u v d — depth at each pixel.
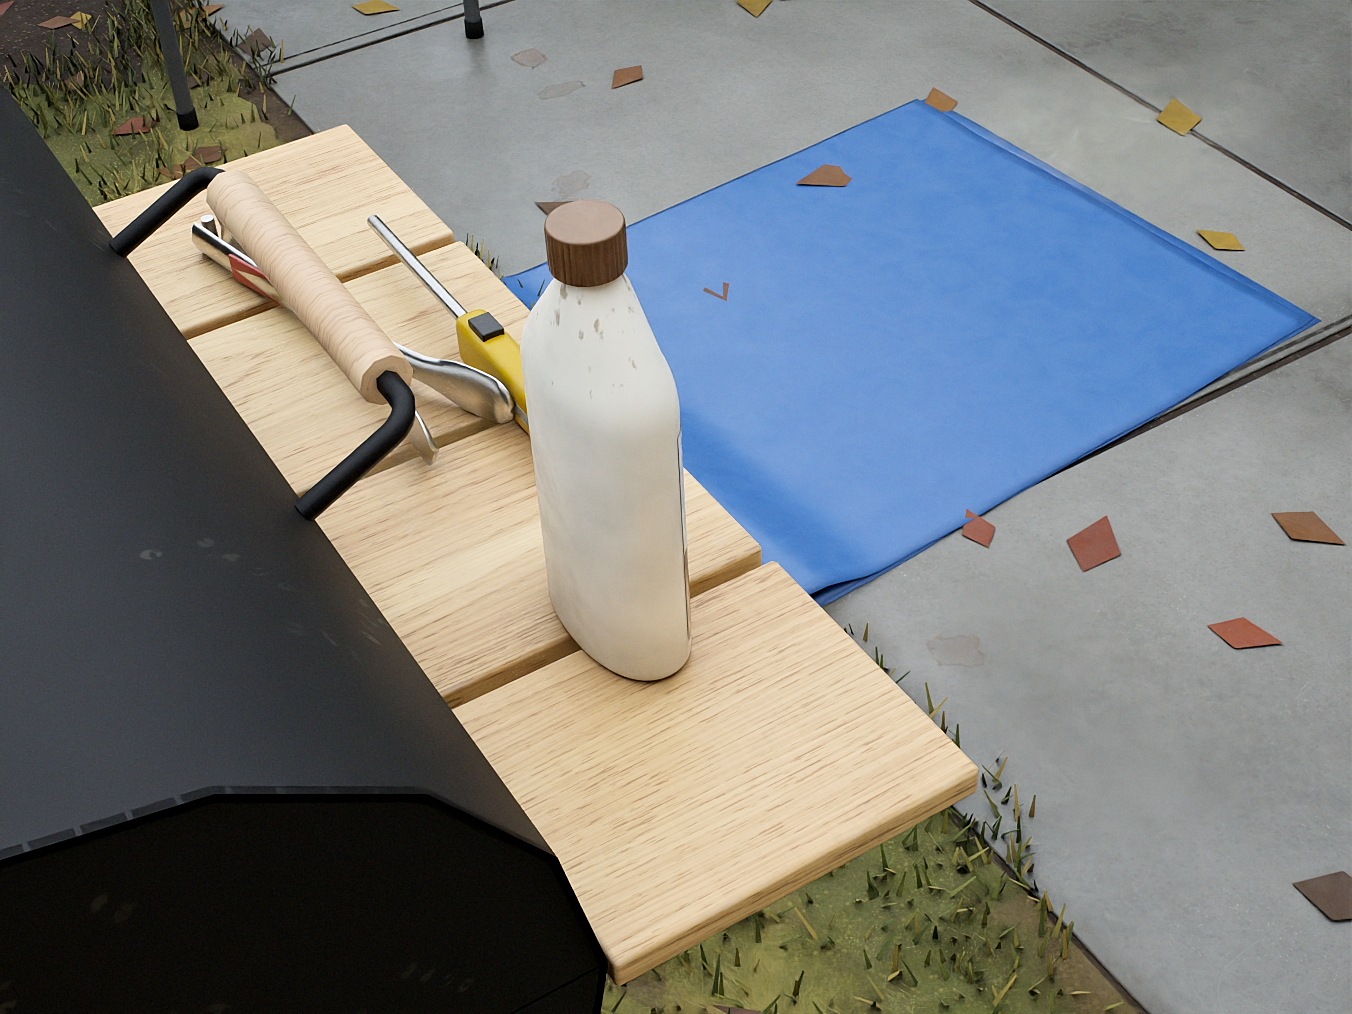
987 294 2.437
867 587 2.043
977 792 1.824
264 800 0.608
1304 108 2.760
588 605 0.888
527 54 2.977
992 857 1.770
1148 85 2.828
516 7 3.099
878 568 2.056
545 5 3.101
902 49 2.940
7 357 0.789
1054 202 2.591
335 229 1.216
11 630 0.643
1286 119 2.739
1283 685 1.912
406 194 1.244
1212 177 2.630
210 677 0.650
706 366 2.345
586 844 0.834
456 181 2.700
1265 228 2.530
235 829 0.608
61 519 0.696
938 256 2.507
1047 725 1.885
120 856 0.587
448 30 3.048
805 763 0.864
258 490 0.823
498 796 0.718
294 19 3.100
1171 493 2.138
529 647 0.926
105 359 0.831
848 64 2.911
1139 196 2.600
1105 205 2.581
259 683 0.661
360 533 0.994
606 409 0.797
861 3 3.061
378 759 0.654
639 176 2.690
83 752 0.601
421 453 1.038
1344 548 2.059
